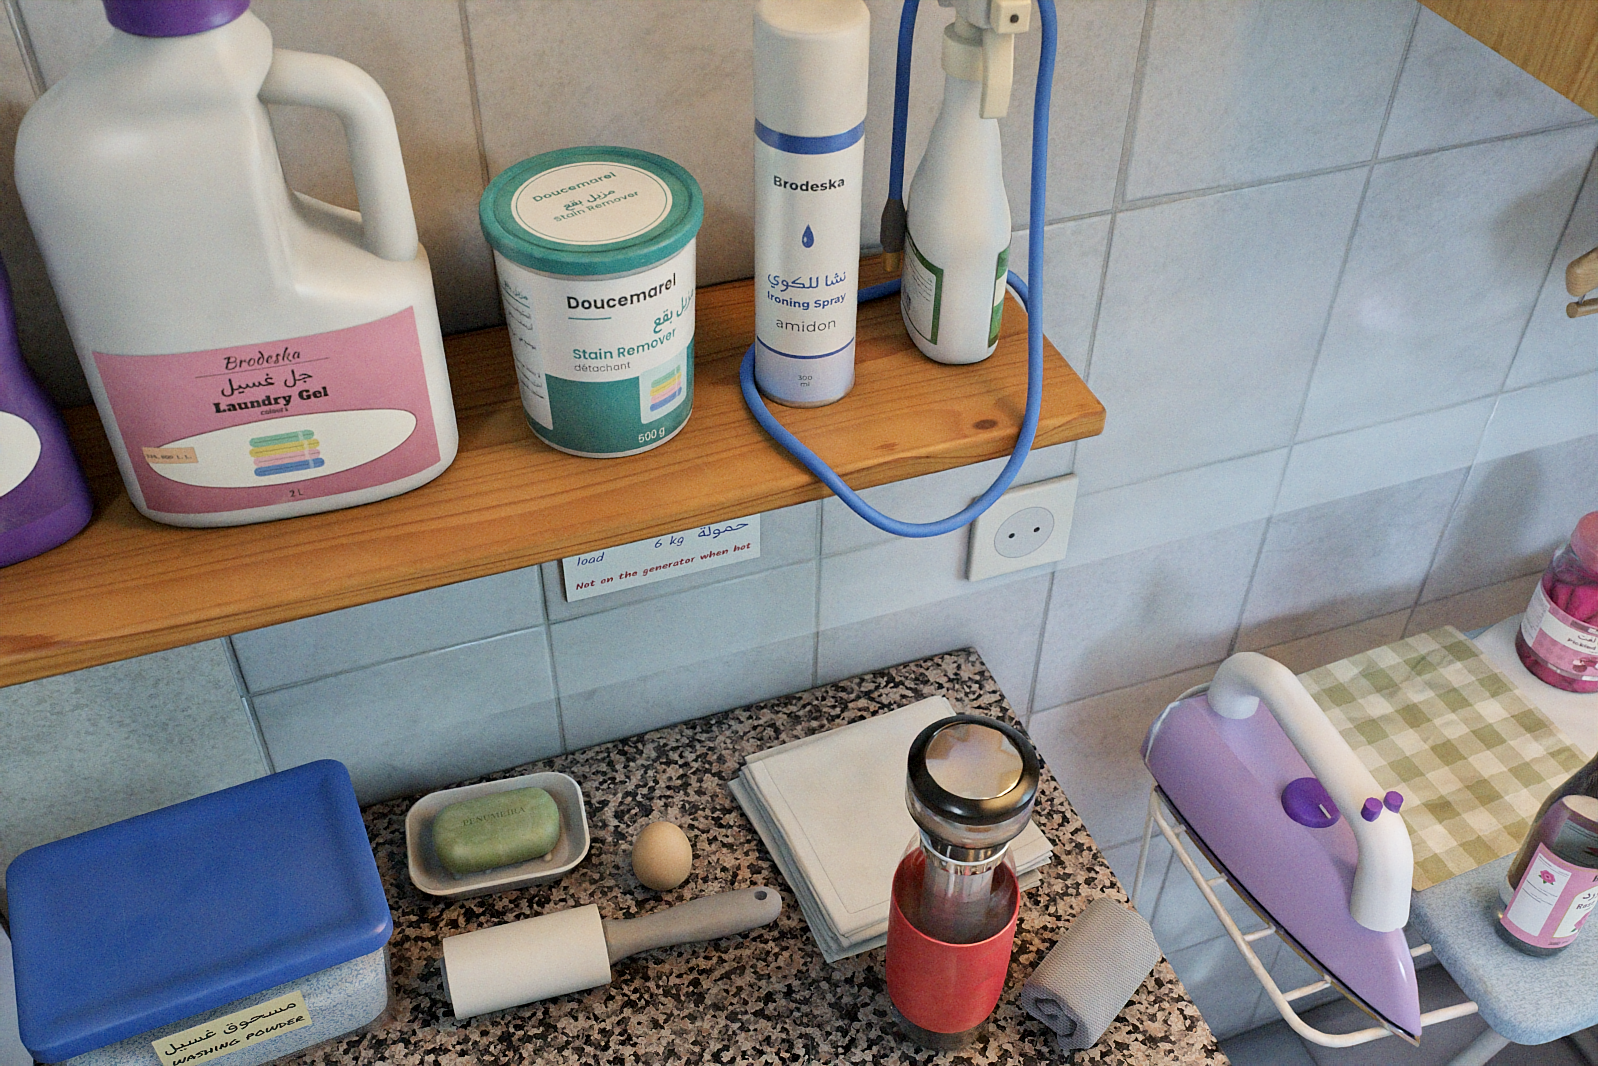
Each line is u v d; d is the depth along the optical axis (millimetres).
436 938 1053
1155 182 1019
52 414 732
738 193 912
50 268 678
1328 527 1336
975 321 862
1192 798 1159
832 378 846
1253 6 955
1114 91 960
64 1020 878
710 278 944
